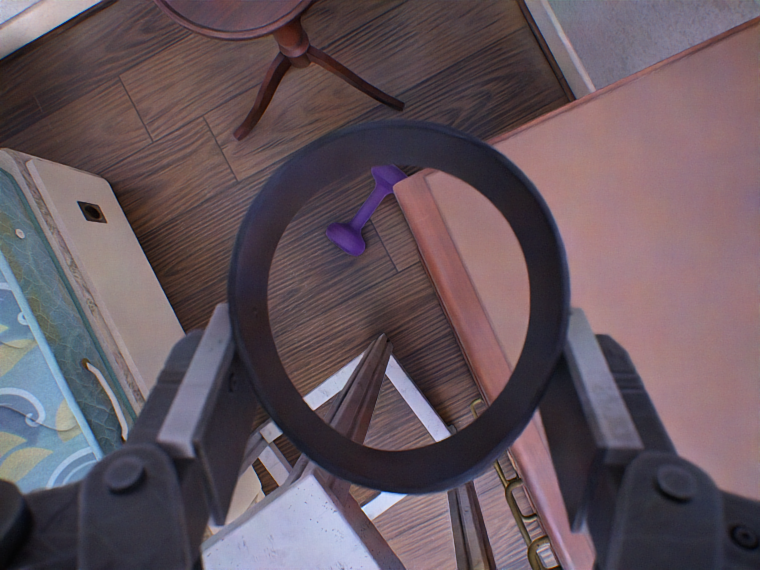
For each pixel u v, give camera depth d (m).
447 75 1.385
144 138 1.430
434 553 1.410
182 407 0.090
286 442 1.425
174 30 1.420
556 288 0.105
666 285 0.317
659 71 0.315
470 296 0.323
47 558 0.074
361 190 1.402
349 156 0.117
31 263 0.983
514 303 0.322
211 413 0.090
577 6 1.163
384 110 1.395
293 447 1.425
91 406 0.957
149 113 1.428
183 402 0.091
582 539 0.322
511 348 0.323
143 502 0.075
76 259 1.093
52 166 1.157
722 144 0.314
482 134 1.383
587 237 0.319
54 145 1.444
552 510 0.323
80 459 0.919
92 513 0.074
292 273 1.416
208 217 1.425
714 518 0.073
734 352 0.316
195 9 0.815
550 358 0.101
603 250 0.319
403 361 1.405
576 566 0.323
